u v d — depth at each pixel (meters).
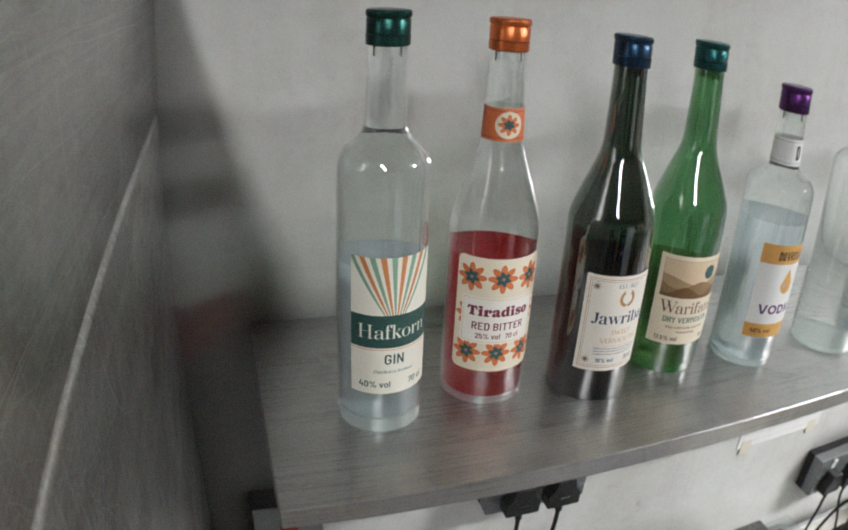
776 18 0.745
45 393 0.179
